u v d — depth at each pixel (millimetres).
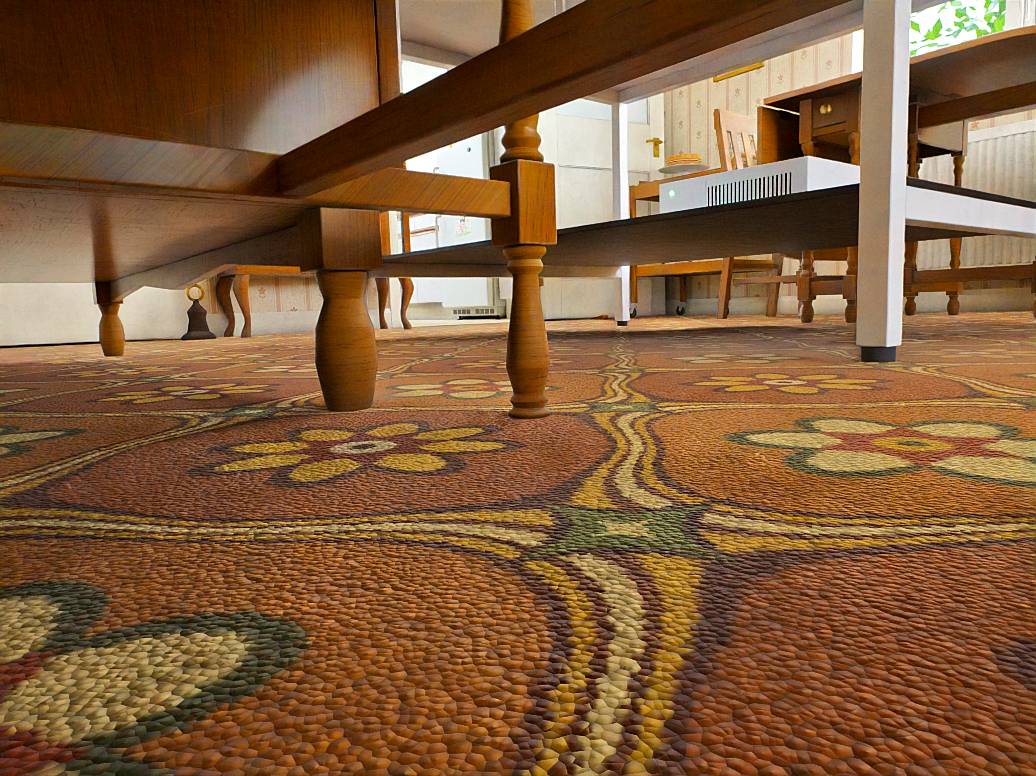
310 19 562
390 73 607
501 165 529
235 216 624
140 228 686
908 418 496
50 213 573
